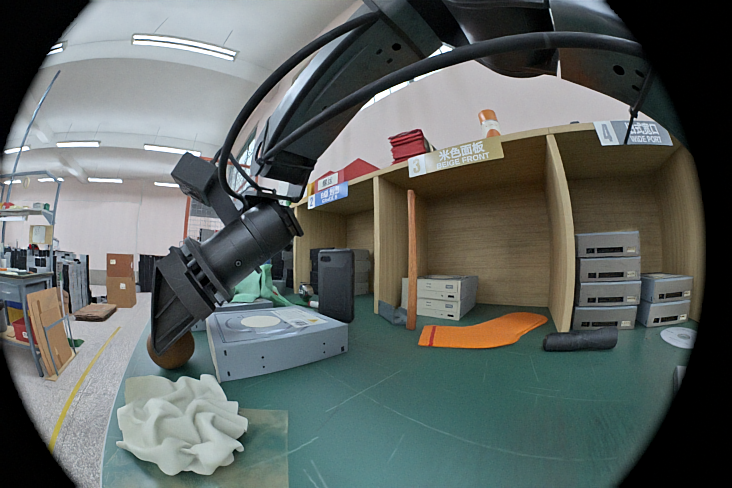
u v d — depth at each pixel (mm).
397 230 537
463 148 329
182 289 145
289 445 99
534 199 410
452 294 397
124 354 1066
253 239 203
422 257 629
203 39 1192
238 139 3555
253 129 2760
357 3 1052
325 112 105
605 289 168
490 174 414
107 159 2670
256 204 246
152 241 4797
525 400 111
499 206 488
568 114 316
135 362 141
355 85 135
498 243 492
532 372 148
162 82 1564
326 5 1115
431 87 688
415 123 761
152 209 4767
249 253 203
